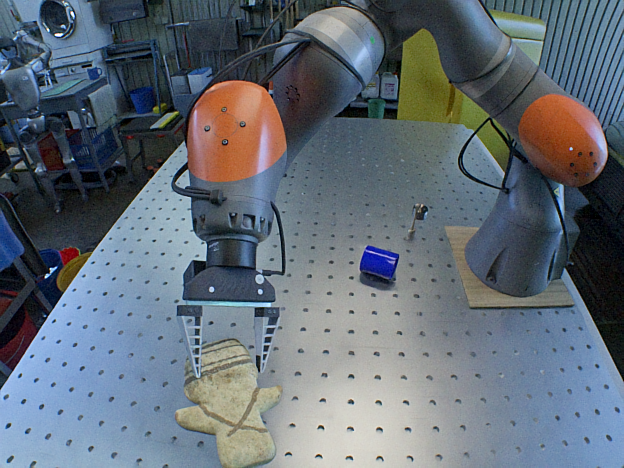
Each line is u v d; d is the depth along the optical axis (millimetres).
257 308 418
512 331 676
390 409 564
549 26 3051
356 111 3845
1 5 3171
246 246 391
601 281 1763
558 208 588
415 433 527
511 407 545
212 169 377
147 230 962
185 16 3278
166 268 841
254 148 386
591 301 1641
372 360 643
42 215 2359
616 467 433
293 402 579
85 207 2424
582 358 603
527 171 673
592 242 2037
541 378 582
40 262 1179
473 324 698
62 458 466
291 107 482
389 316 724
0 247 885
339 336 687
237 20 3240
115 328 694
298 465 492
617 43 3030
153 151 3139
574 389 552
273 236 935
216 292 370
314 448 514
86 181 2744
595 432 480
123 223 990
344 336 687
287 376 619
